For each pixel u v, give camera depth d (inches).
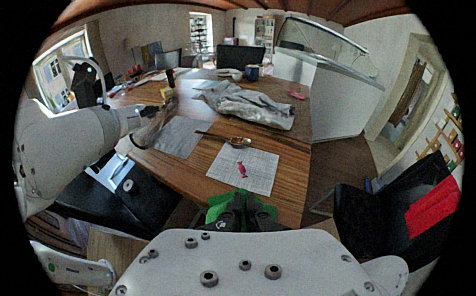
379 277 2.20
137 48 72.60
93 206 8.84
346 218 18.76
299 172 12.82
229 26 164.22
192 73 36.17
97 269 5.91
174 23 90.09
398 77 28.18
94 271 5.20
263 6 108.72
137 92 29.53
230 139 15.27
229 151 14.45
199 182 11.98
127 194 21.37
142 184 23.49
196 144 15.17
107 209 11.56
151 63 88.89
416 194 9.47
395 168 32.74
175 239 2.00
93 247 9.28
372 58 50.67
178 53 40.67
